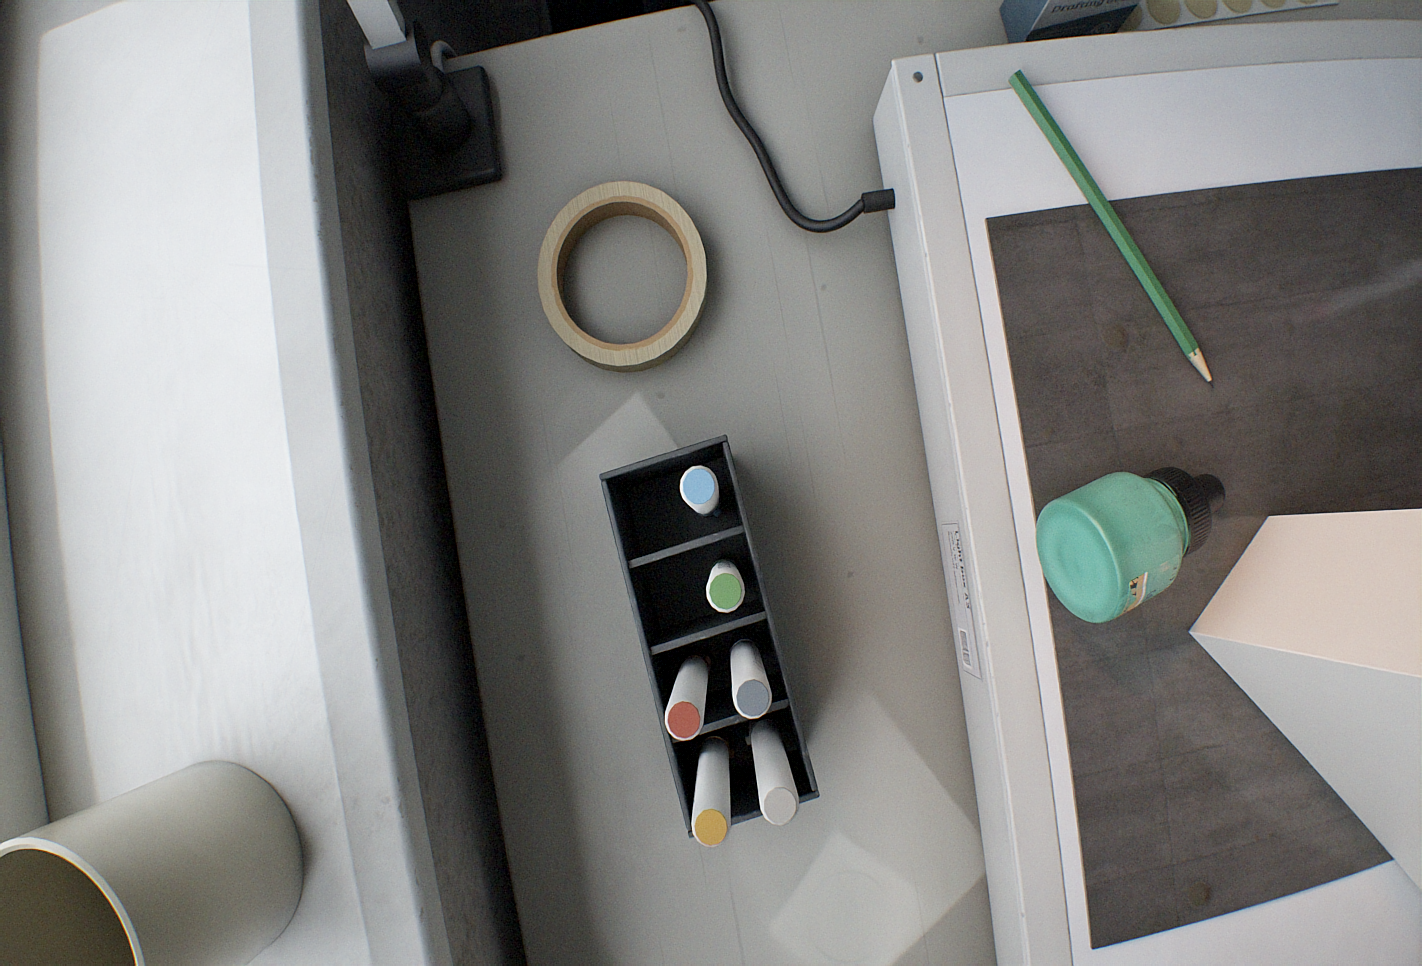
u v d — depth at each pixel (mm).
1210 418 363
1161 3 441
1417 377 364
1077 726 355
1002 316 367
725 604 287
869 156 437
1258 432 363
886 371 430
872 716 418
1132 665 356
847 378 430
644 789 416
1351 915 350
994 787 374
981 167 374
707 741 374
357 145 415
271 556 303
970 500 364
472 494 427
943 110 376
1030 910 352
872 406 429
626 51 442
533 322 432
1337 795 351
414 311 467
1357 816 351
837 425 428
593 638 422
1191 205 370
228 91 316
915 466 426
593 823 415
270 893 270
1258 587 330
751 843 414
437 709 399
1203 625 349
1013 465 365
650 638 364
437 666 409
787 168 437
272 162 313
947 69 377
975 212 372
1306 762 353
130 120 315
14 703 289
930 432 405
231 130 315
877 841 414
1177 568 315
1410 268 368
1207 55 377
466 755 427
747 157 438
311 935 294
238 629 301
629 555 364
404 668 368
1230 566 359
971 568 368
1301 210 370
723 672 416
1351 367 364
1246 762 353
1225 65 377
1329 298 367
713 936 411
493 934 414
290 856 286
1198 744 354
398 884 295
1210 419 363
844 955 410
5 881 216
